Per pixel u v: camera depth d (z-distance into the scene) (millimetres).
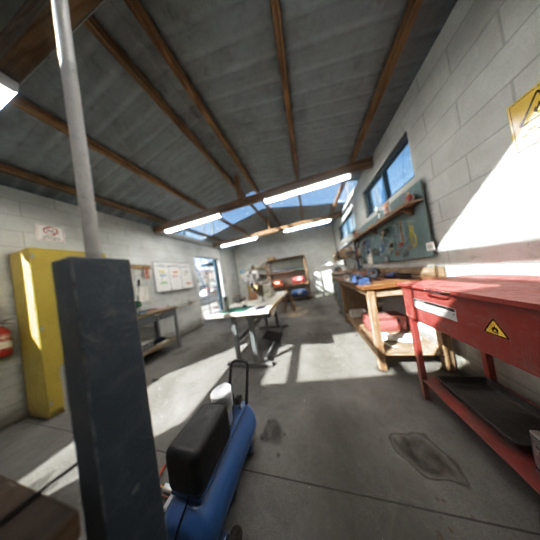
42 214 1848
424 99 1186
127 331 285
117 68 1242
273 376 1568
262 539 604
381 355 1399
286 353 1978
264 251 6174
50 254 1611
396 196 1708
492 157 842
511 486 636
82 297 236
